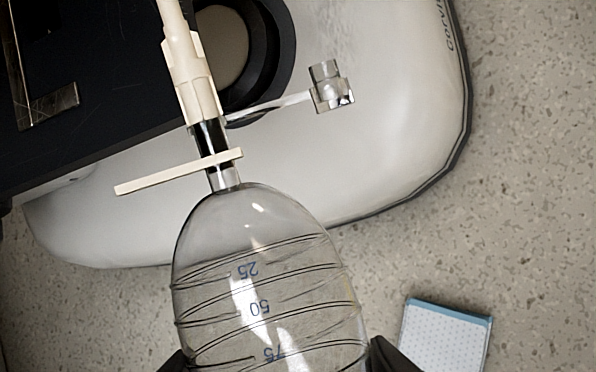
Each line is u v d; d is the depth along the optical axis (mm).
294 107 454
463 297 476
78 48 345
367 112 436
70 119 346
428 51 433
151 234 505
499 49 470
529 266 459
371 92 435
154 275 586
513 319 462
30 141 357
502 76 469
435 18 445
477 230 473
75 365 620
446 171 470
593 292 442
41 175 354
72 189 532
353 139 439
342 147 442
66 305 625
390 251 499
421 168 445
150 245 508
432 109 432
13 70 360
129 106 331
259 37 447
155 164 499
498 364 466
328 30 446
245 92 452
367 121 436
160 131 332
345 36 442
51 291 633
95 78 340
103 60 338
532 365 457
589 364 442
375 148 435
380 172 439
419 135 432
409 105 430
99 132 338
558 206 452
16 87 359
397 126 430
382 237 502
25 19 361
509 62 467
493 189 469
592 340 442
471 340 460
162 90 323
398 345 485
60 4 351
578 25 449
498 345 466
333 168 445
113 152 346
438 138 441
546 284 454
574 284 447
